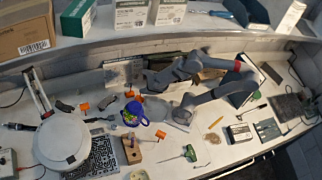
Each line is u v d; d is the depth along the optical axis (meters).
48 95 1.078
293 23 0.767
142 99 1.098
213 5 0.815
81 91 1.113
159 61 1.047
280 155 1.928
